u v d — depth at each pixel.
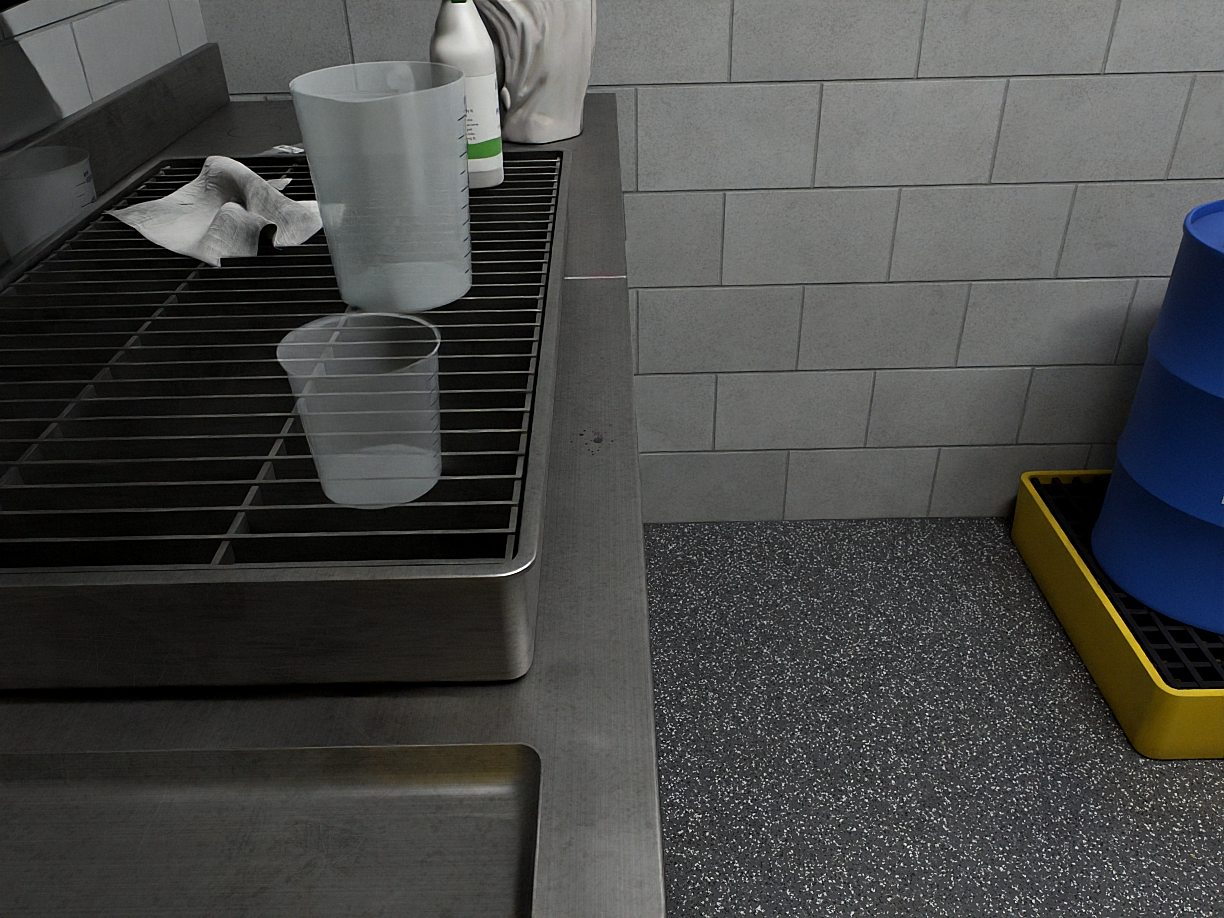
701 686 1.724
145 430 0.589
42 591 0.456
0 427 0.587
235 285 0.771
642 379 1.946
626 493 0.631
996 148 1.711
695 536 2.092
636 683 0.490
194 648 0.475
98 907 0.389
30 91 1.112
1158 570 1.618
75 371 0.648
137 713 0.480
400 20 1.597
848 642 1.809
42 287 0.771
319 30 1.604
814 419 1.996
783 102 1.668
